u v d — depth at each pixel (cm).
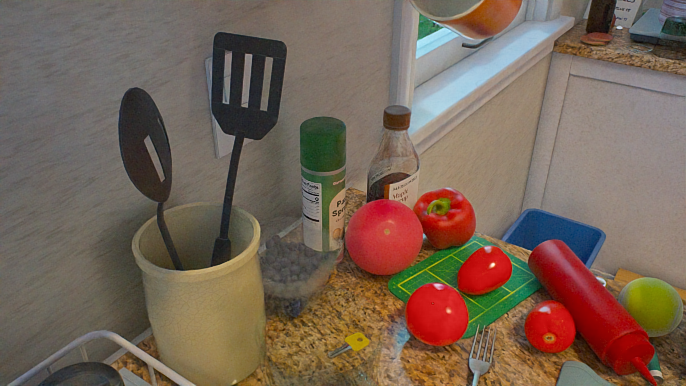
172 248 50.3
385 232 70.3
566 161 187.5
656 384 57.4
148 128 41.0
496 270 70.0
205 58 61.4
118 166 56.3
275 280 69.5
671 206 174.7
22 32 45.0
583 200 189.9
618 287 74.1
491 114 145.3
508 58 131.6
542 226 193.2
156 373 61.7
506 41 142.7
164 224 48.6
